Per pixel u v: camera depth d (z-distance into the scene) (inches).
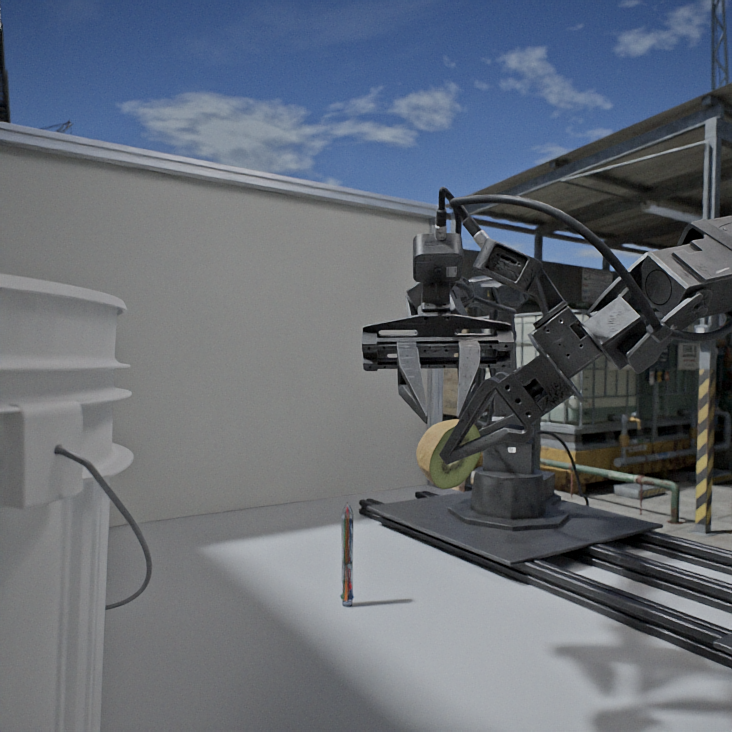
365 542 41.92
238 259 49.92
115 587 33.28
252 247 50.55
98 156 42.85
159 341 46.64
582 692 23.22
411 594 32.73
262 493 51.68
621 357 18.41
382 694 22.94
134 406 45.77
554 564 37.80
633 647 26.93
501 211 245.16
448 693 23.06
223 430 49.63
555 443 201.65
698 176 201.30
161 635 27.61
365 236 56.61
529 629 28.62
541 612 30.57
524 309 253.03
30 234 41.71
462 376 21.89
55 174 42.44
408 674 24.42
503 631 28.38
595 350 17.83
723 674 24.68
